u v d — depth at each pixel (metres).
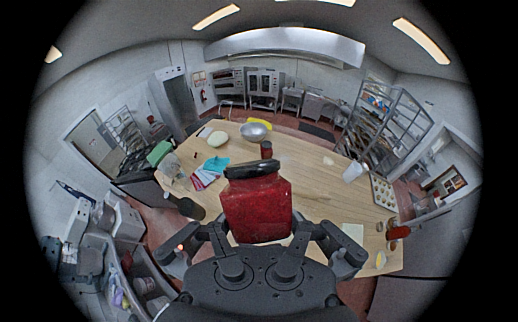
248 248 0.050
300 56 1.791
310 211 0.399
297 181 0.518
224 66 2.820
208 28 0.873
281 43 1.115
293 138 0.763
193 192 0.484
